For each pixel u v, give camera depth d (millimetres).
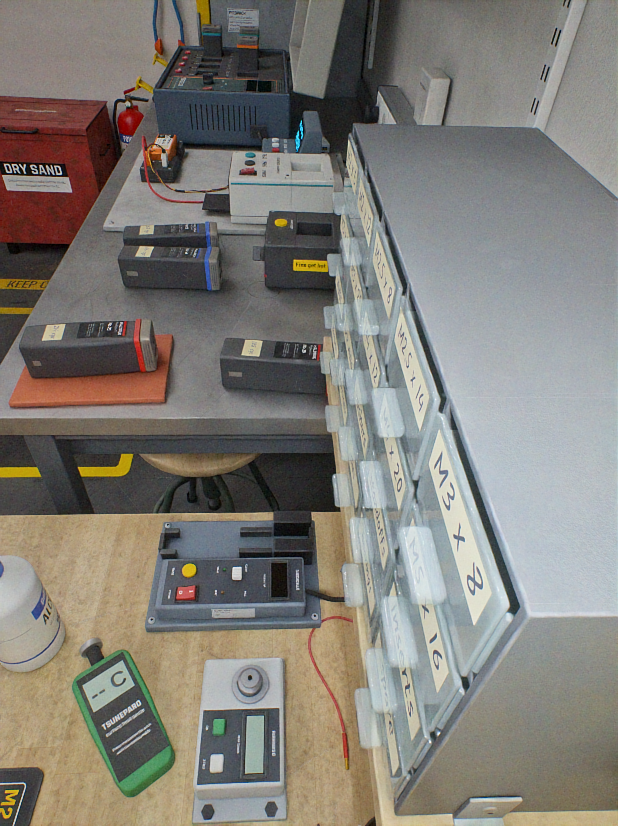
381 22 1586
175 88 1396
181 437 788
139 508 1706
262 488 1521
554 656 144
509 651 141
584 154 555
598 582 135
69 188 2609
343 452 441
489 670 151
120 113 2742
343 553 741
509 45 732
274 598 638
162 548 703
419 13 1179
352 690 613
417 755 239
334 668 630
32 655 593
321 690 612
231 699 555
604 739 194
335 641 653
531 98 669
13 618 541
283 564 672
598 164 531
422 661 219
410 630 279
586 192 322
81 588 690
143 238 976
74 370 746
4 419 710
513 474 160
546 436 172
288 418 729
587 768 220
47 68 2703
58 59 2679
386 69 1513
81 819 522
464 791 239
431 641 193
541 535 144
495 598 185
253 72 1603
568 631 134
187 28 2611
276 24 1790
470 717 175
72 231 2754
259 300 939
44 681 609
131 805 531
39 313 884
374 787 283
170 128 1453
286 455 1892
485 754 203
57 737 570
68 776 546
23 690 602
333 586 705
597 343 210
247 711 547
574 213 299
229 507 1305
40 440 773
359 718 593
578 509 151
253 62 1613
